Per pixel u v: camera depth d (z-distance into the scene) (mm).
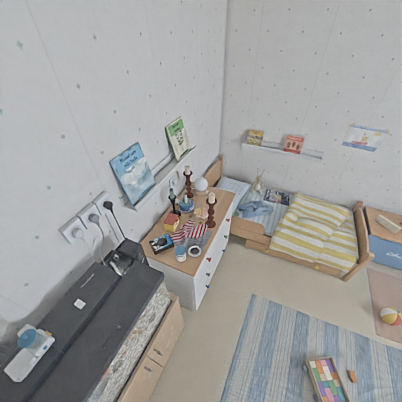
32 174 600
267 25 1451
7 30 442
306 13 1314
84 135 731
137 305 749
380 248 1796
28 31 479
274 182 2354
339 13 1243
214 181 2400
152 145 1148
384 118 1503
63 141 662
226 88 1897
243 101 1910
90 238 908
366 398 1214
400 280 1813
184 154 1410
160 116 1133
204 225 1392
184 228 1362
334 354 1414
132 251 903
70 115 657
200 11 1167
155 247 1238
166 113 1178
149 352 951
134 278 832
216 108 1904
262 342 1502
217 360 1427
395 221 1820
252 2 1397
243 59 1674
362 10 1188
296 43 1450
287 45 1481
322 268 1864
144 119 1016
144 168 1075
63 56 576
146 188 1107
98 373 589
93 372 591
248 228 1950
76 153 722
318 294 1766
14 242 602
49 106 586
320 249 1693
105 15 651
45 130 597
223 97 1966
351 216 1939
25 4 455
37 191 629
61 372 588
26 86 515
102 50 686
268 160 2206
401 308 1624
